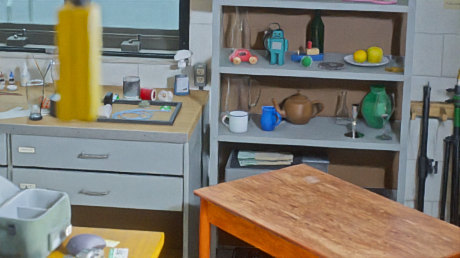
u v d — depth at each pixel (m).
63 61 1.227
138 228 5.169
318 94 4.919
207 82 4.984
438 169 4.939
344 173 4.988
